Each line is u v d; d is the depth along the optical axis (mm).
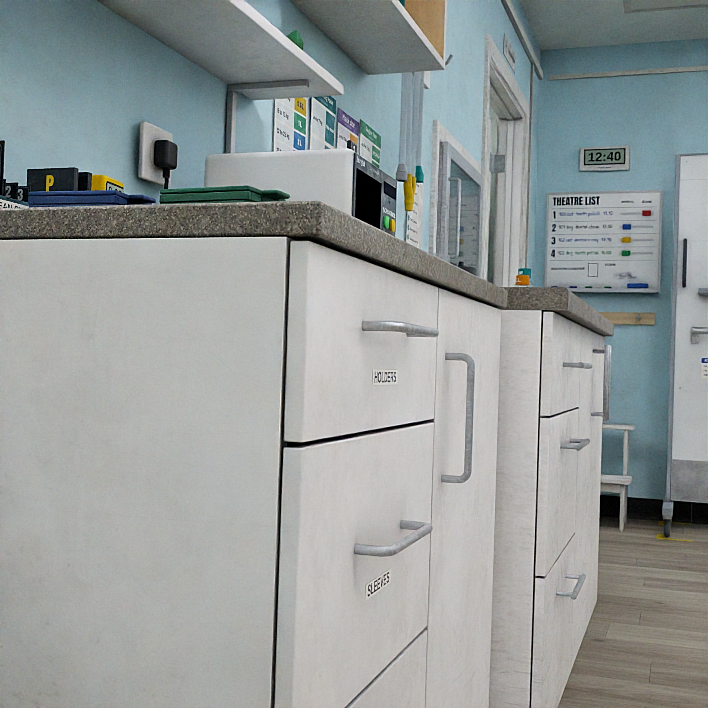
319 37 2120
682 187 4722
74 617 853
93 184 1197
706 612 3110
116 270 848
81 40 1291
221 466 810
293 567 789
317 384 818
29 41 1189
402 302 1060
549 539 1700
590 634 2804
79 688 849
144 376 836
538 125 5272
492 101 4507
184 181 1566
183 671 817
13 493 876
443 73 3200
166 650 823
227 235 815
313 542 819
